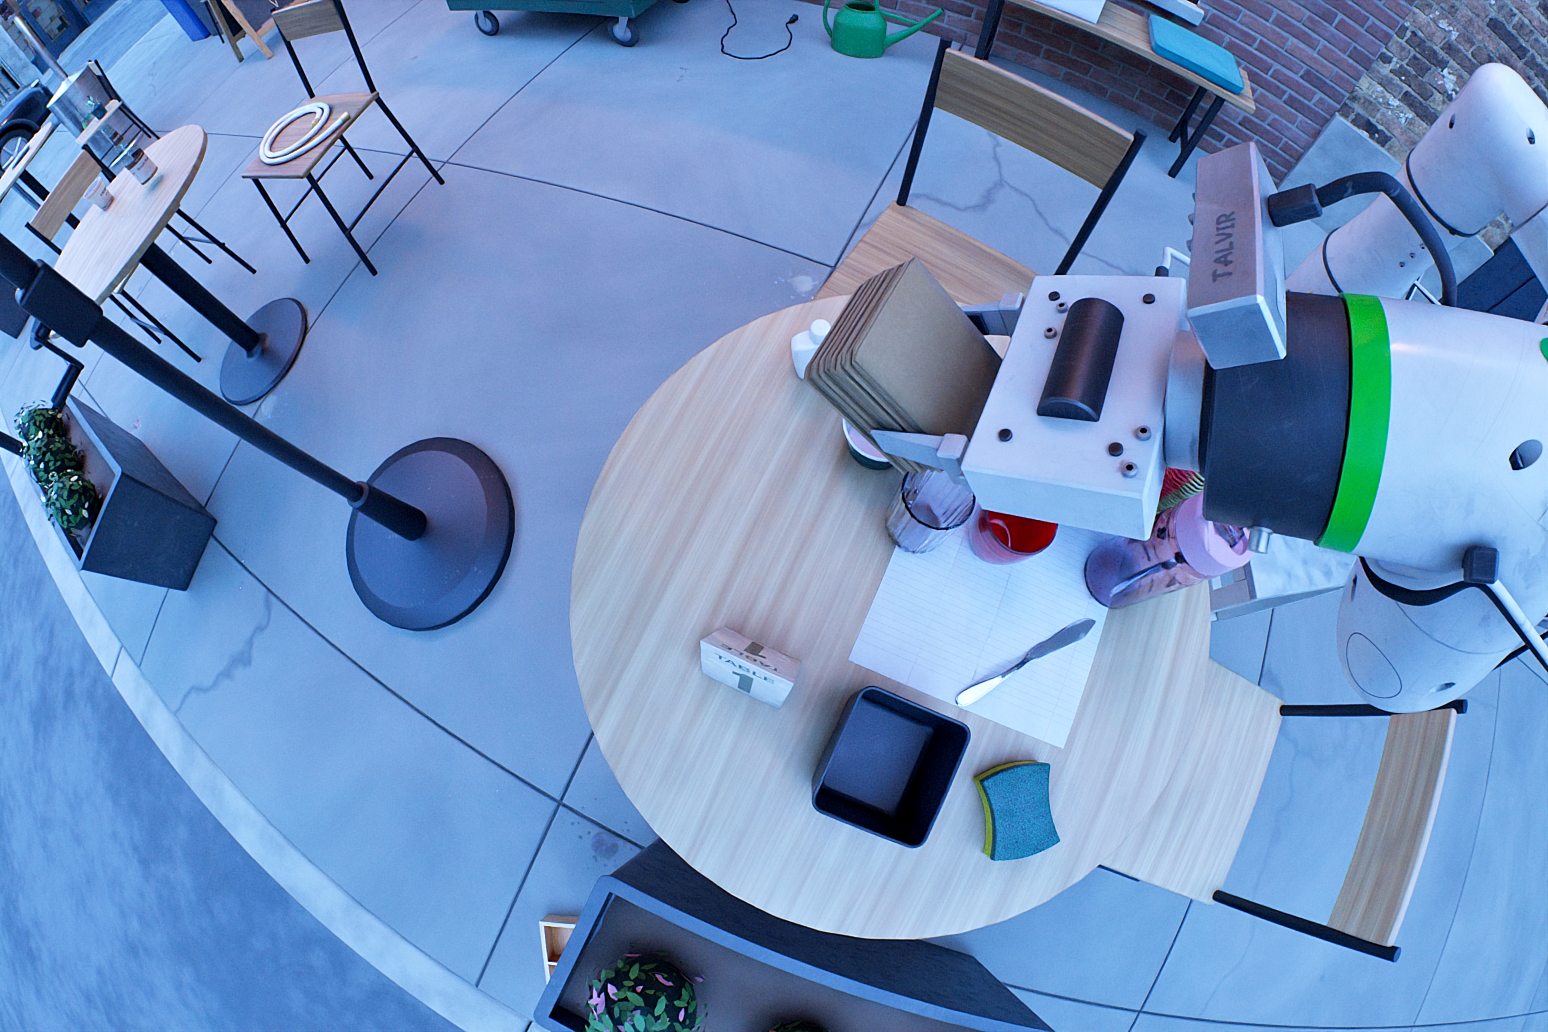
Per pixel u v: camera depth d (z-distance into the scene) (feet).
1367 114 4.100
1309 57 4.038
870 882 1.597
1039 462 0.745
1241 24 4.267
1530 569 0.327
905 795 1.664
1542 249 0.626
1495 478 0.335
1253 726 2.551
